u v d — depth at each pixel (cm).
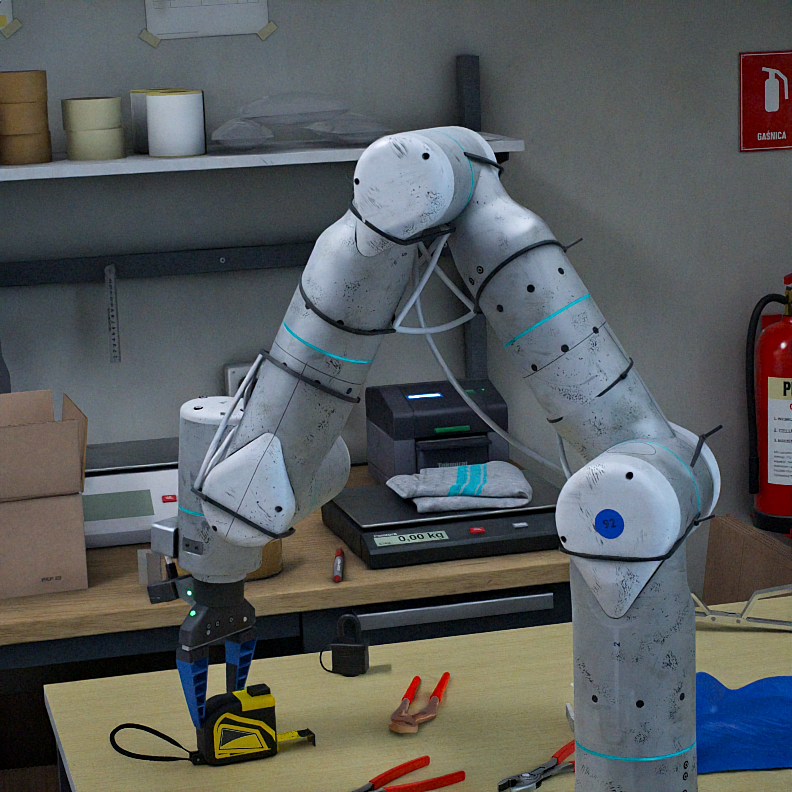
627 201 376.4
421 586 298.4
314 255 211.3
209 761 238.6
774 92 379.7
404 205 203.6
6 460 290.9
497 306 209.4
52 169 319.4
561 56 368.1
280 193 359.4
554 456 381.7
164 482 328.1
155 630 293.9
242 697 240.2
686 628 204.2
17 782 305.7
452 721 251.0
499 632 284.7
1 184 346.7
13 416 314.4
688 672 205.4
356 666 267.9
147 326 357.5
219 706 238.2
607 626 202.7
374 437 353.9
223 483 216.4
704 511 209.3
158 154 328.3
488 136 348.8
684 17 372.8
